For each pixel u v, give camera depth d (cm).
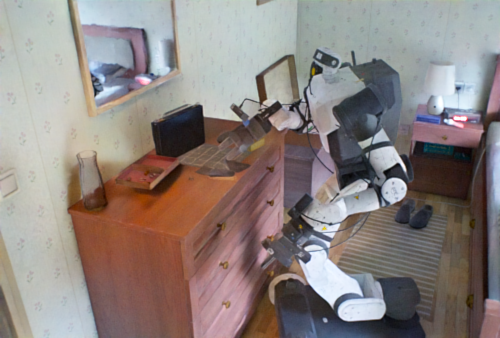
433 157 343.8
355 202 157.7
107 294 186.5
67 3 156.8
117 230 168.1
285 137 324.9
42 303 168.8
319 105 164.8
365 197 157.5
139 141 206.8
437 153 348.6
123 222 163.5
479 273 221.7
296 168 315.8
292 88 374.0
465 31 333.7
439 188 348.8
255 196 214.1
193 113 208.7
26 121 149.4
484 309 182.4
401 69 361.0
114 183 188.1
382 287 216.4
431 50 347.3
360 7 352.9
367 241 303.9
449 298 257.8
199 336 182.1
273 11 326.0
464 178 338.6
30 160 153.4
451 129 327.4
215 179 190.0
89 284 188.1
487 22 326.2
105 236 172.0
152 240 163.6
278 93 350.1
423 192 358.6
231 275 202.7
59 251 172.4
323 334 214.0
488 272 214.7
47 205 163.3
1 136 141.8
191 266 165.8
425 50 348.8
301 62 388.2
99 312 193.7
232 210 192.7
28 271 160.3
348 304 208.8
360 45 364.7
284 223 319.9
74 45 162.7
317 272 198.3
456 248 297.1
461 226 318.3
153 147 217.6
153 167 178.4
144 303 180.2
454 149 354.3
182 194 179.8
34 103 151.1
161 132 195.6
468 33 333.5
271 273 247.8
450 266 281.8
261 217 226.9
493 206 244.8
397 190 153.8
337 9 359.7
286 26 355.0
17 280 156.6
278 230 256.1
